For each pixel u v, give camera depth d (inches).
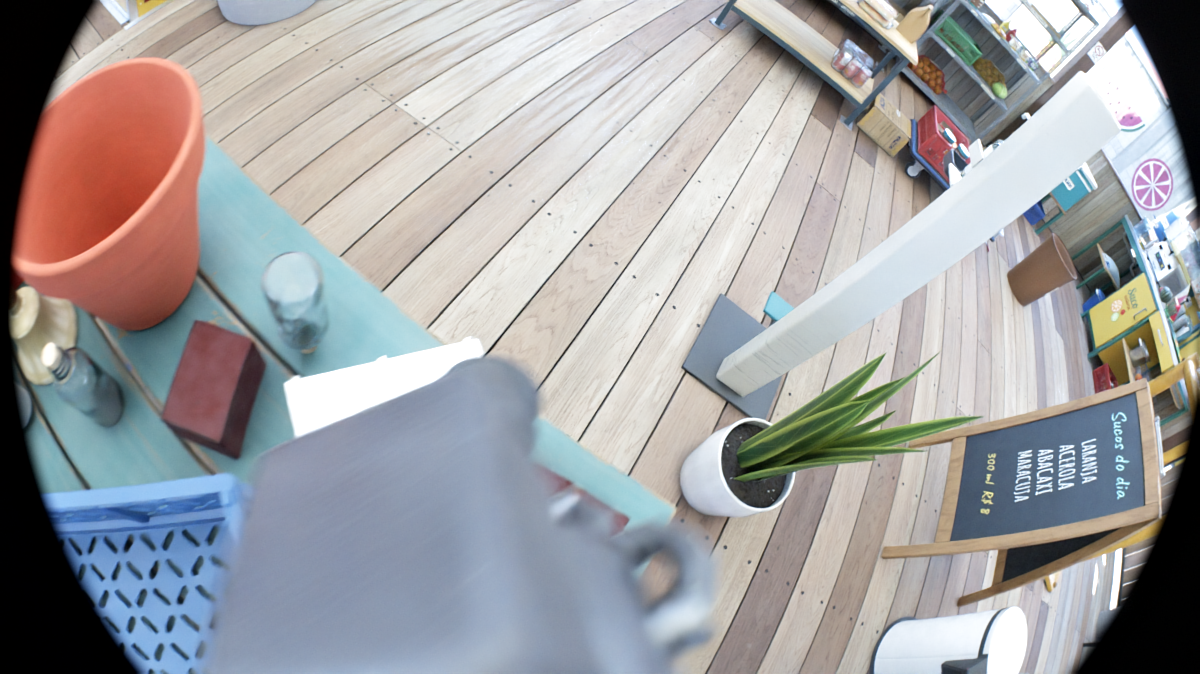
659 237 61.77
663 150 69.46
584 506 3.22
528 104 64.16
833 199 81.06
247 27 53.21
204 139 10.07
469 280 50.10
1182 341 88.73
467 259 51.00
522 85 65.51
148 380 11.24
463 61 63.83
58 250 8.71
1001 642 32.94
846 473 56.65
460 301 48.71
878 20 79.63
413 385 10.58
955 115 131.64
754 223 69.73
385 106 55.70
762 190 73.98
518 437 2.08
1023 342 93.16
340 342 14.51
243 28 52.88
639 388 51.72
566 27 75.78
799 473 54.18
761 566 47.37
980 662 31.87
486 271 51.19
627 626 2.12
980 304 89.58
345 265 15.63
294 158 48.17
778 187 76.04
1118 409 37.58
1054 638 58.81
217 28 51.20
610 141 66.37
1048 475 41.50
